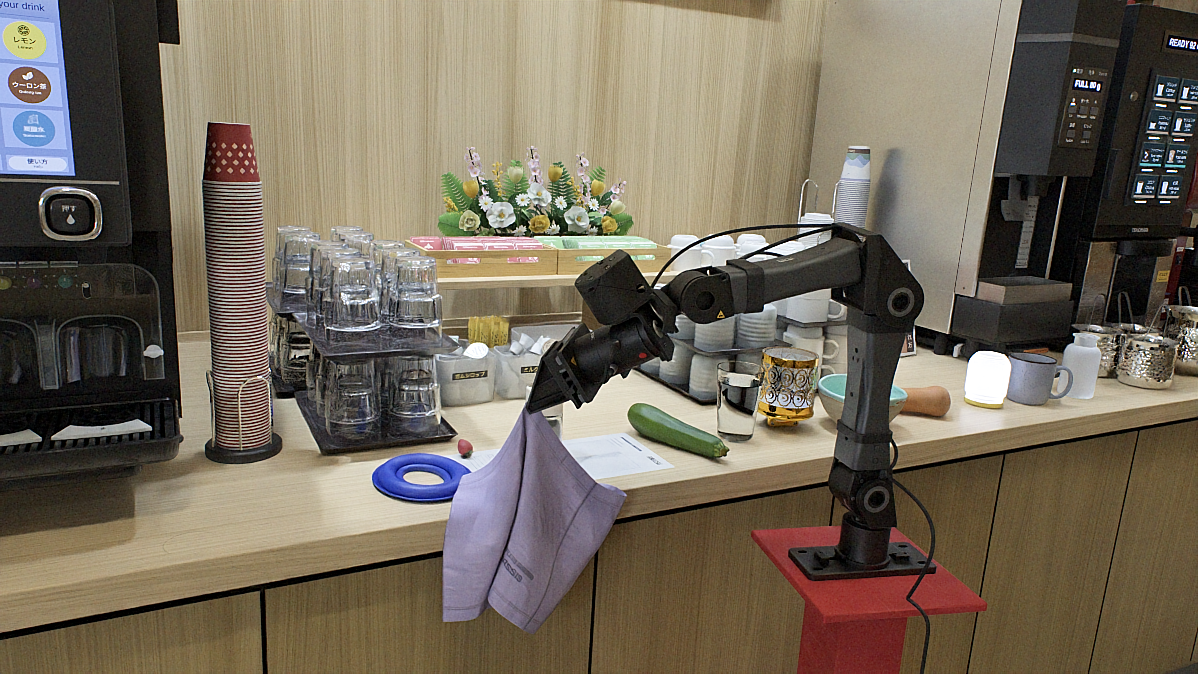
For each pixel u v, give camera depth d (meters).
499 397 1.573
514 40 2.026
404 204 1.995
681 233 2.371
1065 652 1.889
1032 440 1.604
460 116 2.008
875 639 1.142
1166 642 2.091
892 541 1.241
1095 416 1.680
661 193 2.311
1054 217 2.074
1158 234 2.212
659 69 2.221
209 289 1.174
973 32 1.952
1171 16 2.031
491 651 1.187
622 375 1.023
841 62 2.325
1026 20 1.844
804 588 1.094
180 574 0.937
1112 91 2.036
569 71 2.107
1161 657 2.096
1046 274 2.103
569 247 1.942
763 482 1.311
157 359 1.133
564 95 2.116
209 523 1.028
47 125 0.836
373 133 1.926
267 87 1.805
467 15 1.961
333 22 1.835
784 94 2.422
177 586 0.939
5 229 0.835
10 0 0.803
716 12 2.259
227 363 1.188
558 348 1.026
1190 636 2.140
